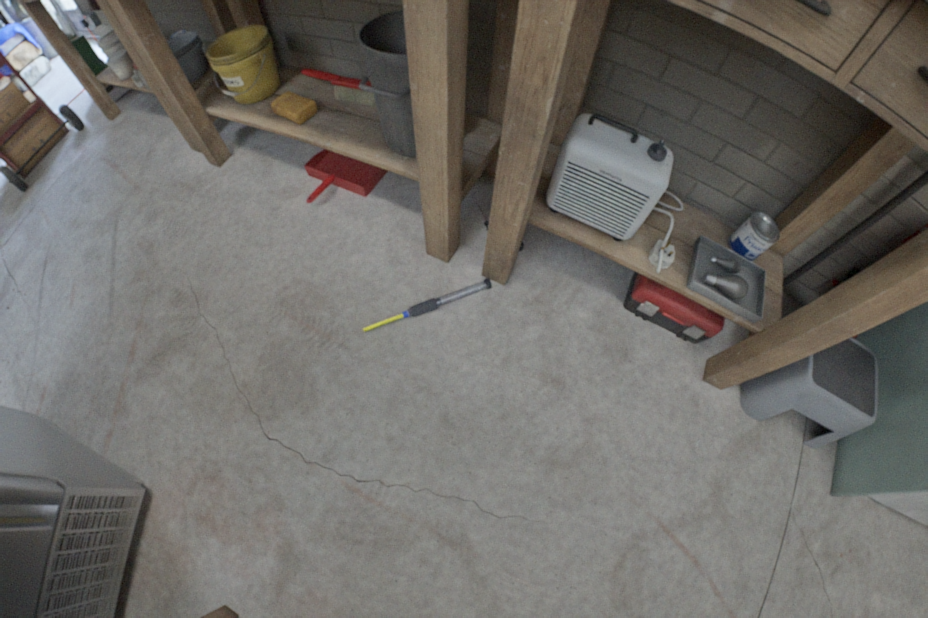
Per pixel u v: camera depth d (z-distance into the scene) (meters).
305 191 1.143
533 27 0.393
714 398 0.887
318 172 1.123
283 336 0.946
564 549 0.750
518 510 0.788
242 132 1.276
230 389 0.885
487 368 0.921
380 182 1.155
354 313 0.975
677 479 0.807
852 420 0.660
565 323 0.970
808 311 0.575
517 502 0.795
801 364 0.715
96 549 0.563
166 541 0.720
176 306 0.977
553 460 0.833
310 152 1.216
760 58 0.559
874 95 0.237
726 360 0.823
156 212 1.123
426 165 0.718
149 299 0.985
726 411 0.872
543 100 0.484
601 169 0.654
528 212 0.785
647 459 0.829
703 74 0.662
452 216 0.871
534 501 0.796
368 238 1.068
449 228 0.893
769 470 0.803
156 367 0.901
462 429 0.862
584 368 0.922
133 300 0.983
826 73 0.256
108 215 1.127
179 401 0.866
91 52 1.276
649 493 0.796
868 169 0.511
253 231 1.081
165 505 0.756
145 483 0.773
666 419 0.868
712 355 0.936
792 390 0.724
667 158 0.632
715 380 0.869
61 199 1.179
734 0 0.257
